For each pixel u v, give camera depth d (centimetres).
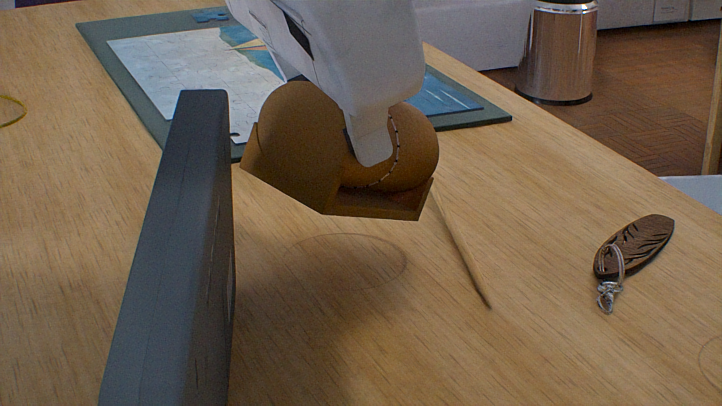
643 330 53.8
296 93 54.1
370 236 63.5
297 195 53.6
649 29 391.3
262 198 68.3
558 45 301.2
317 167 52.9
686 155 274.4
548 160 74.8
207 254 38.2
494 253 61.6
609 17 381.1
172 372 29.2
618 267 58.8
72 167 72.5
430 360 51.2
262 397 48.1
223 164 48.2
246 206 67.1
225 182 49.4
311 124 53.3
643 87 326.3
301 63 49.3
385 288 57.7
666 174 262.3
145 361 29.7
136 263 35.1
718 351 51.8
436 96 85.0
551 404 47.8
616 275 58.3
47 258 60.1
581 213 66.8
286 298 56.5
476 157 75.1
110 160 73.8
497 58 334.9
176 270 34.7
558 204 68.0
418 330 53.8
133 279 34.1
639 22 387.9
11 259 59.9
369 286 57.9
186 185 41.1
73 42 101.3
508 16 330.5
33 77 91.2
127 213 65.9
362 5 42.8
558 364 50.9
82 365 50.1
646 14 387.9
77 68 93.5
